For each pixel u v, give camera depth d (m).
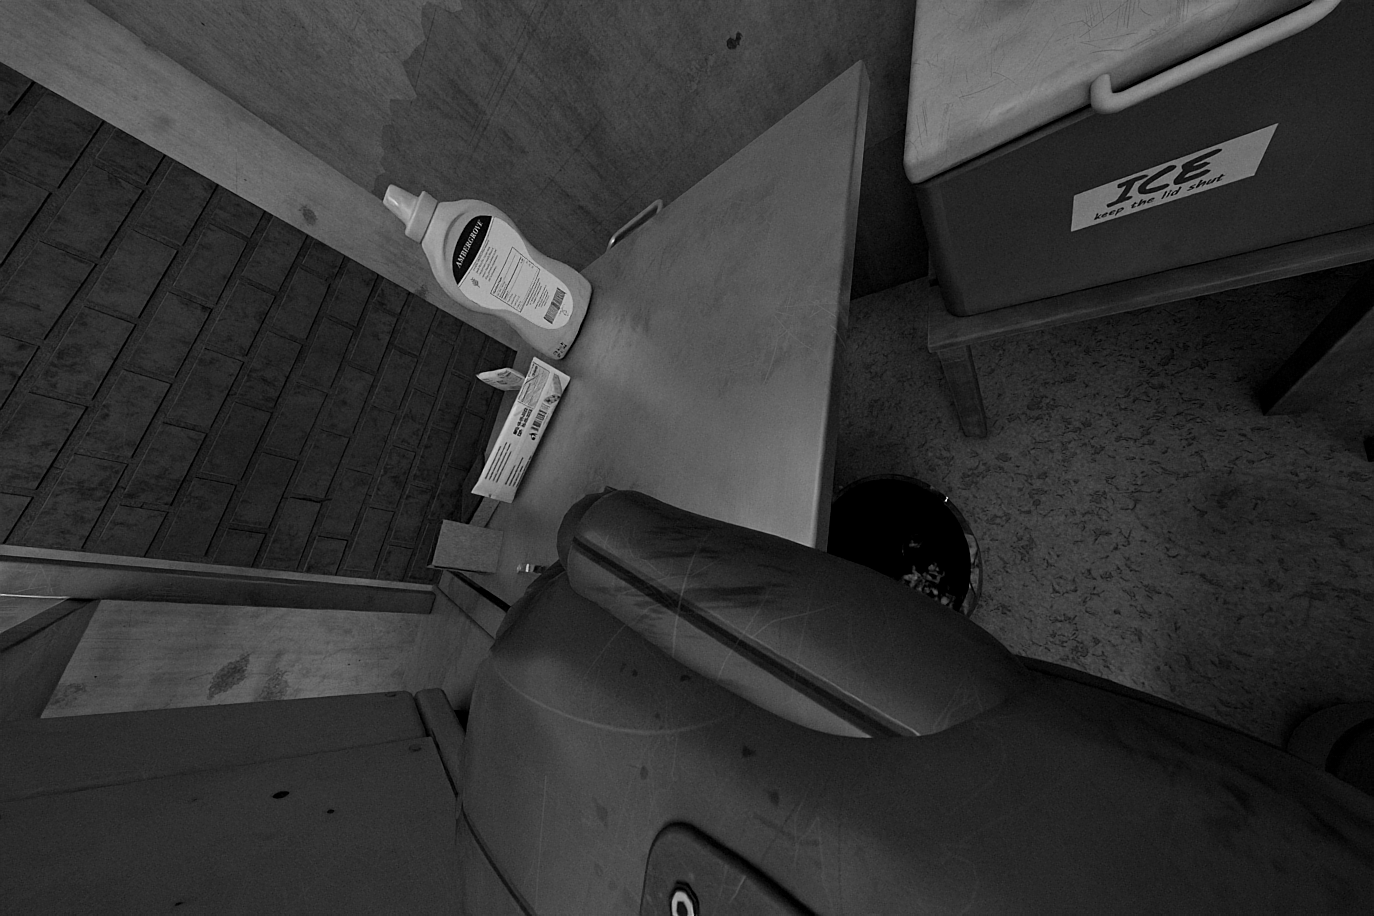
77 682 0.826
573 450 0.359
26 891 0.145
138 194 0.897
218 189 0.988
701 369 0.261
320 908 0.164
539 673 0.051
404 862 0.193
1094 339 0.769
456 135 0.962
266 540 1.035
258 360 1.030
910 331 1.038
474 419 1.427
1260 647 0.546
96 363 0.850
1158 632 0.611
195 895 0.157
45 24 0.818
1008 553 0.765
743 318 0.247
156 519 0.904
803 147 0.256
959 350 0.602
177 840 0.176
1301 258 0.379
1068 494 0.730
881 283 1.109
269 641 1.035
